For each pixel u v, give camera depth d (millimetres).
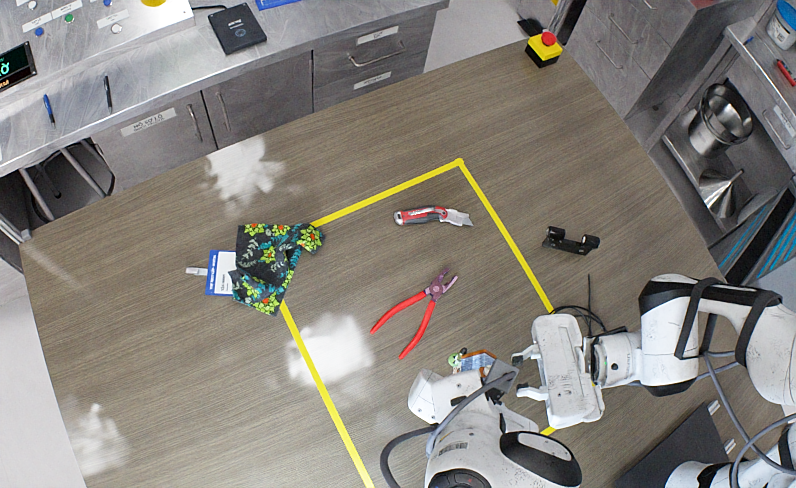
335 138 1180
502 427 563
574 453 852
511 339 966
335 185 1127
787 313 420
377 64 1547
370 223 1086
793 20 1230
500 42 2469
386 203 1105
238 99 1420
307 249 1046
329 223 1089
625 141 1164
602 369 707
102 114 1211
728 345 912
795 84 1233
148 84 1246
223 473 872
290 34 1303
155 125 1358
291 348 977
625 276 1009
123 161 1422
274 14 1338
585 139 1167
